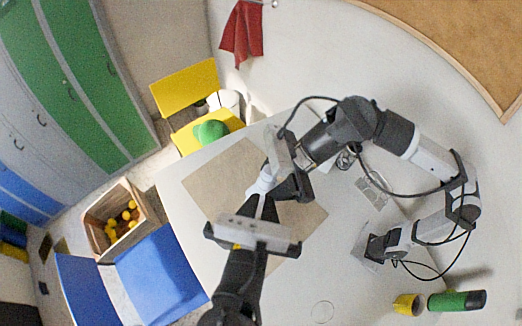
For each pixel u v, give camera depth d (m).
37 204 0.908
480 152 0.254
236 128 1.115
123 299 0.977
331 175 0.668
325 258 0.529
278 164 0.258
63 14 0.315
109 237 1.137
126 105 1.045
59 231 1.141
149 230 1.100
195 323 0.963
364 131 0.209
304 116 0.809
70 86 0.654
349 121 0.211
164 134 1.682
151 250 0.765
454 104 0.285
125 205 1.292
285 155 0.271
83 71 0.658
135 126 1.224
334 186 0.647
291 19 0.616
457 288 0.392
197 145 1.050
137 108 1.123
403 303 0.393
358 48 0.470
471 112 0.243
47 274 0.905
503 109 0.138
